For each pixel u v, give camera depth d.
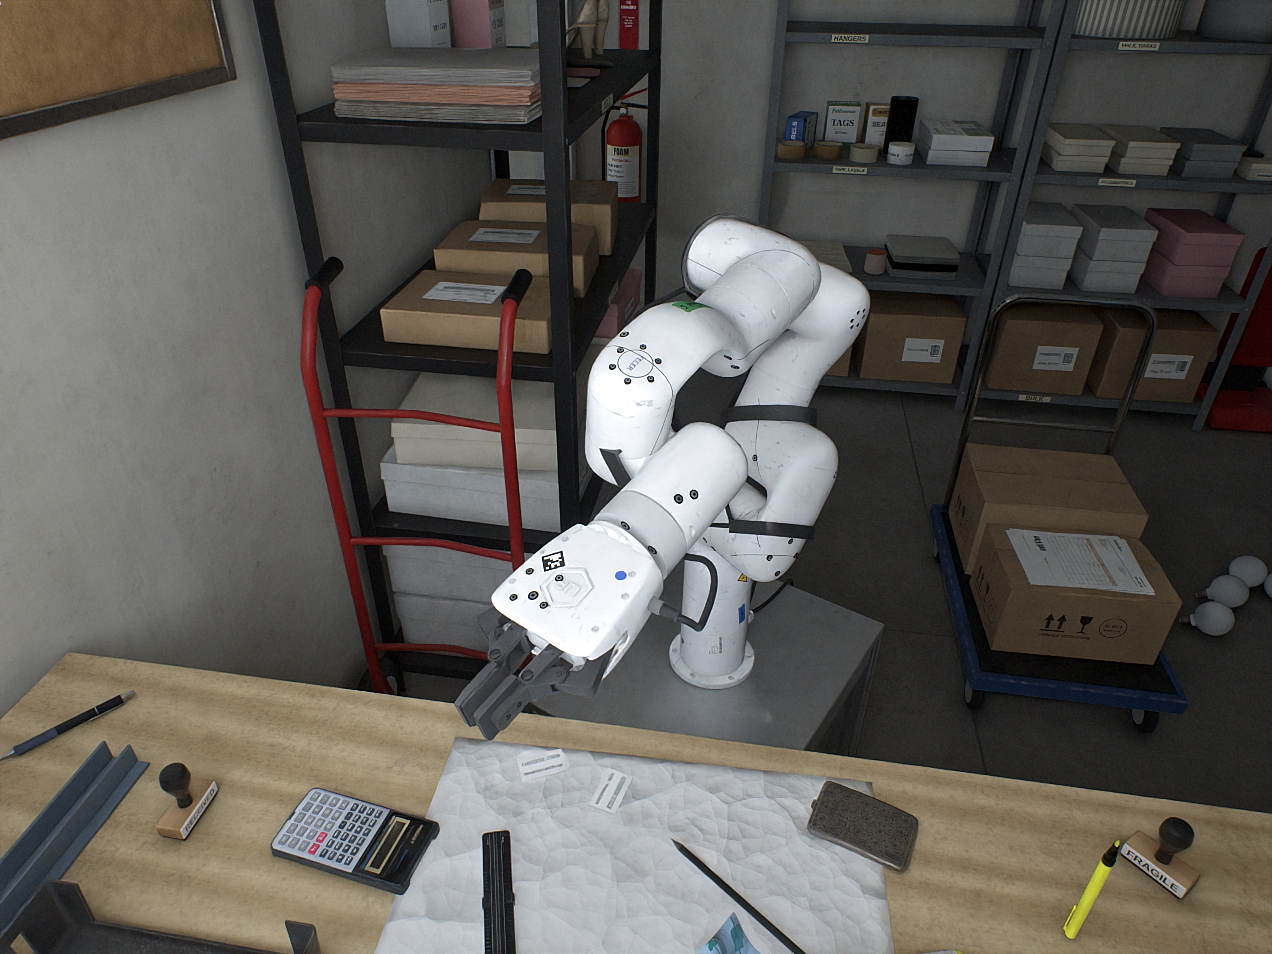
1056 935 0.773
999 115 3.288
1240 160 2.973
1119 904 0.798
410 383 2.150
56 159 1.026
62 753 0.933
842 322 0.952
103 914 0.781
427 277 1.827
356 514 1.917
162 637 1.300
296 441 1.633
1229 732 2.088
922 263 3.272
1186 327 3.230
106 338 1.132
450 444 1.831
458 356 1.654
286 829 0.844
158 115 1.188
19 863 0.813
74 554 1.112
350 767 0.921
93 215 1.090
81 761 0.924
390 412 1.505
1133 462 3.161
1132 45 2.728
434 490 1.889
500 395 1.420
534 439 1.802
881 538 2.748
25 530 1.032
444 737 0.956
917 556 2.670
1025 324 3.285
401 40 1.706
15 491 1.013
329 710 0.988
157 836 0.849
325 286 1.470
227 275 1.375
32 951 0.752
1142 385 3.339
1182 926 0.781
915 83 3.293
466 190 2.415
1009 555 2.078
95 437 1.129
